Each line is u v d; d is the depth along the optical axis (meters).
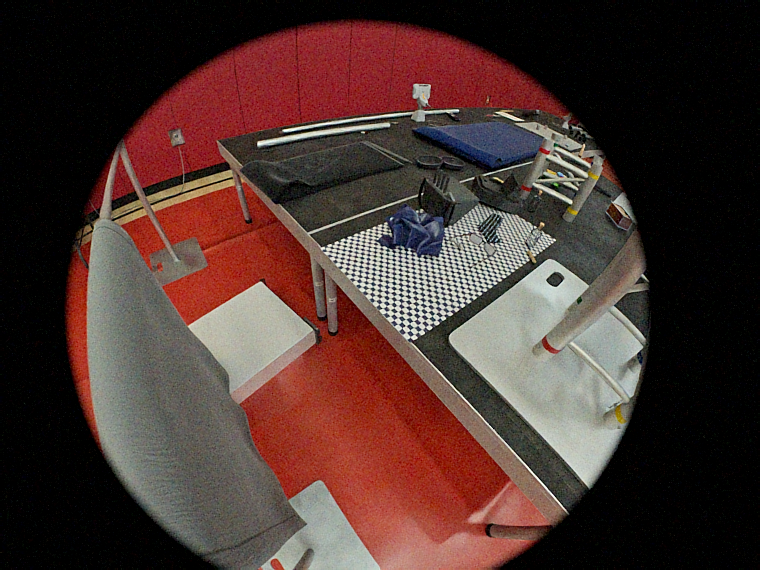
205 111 1.961
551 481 0.444
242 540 0.326
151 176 2.046
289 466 0.962
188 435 0.384
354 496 0.911
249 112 2.190
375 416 1.103
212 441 0.467
